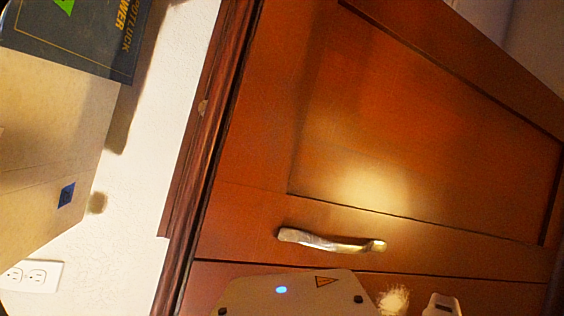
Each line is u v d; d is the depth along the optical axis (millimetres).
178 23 495
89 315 483
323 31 275
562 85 734
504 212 478
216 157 262
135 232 501
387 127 337
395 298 362
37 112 226
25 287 435
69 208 334
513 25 915
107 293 492
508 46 913
